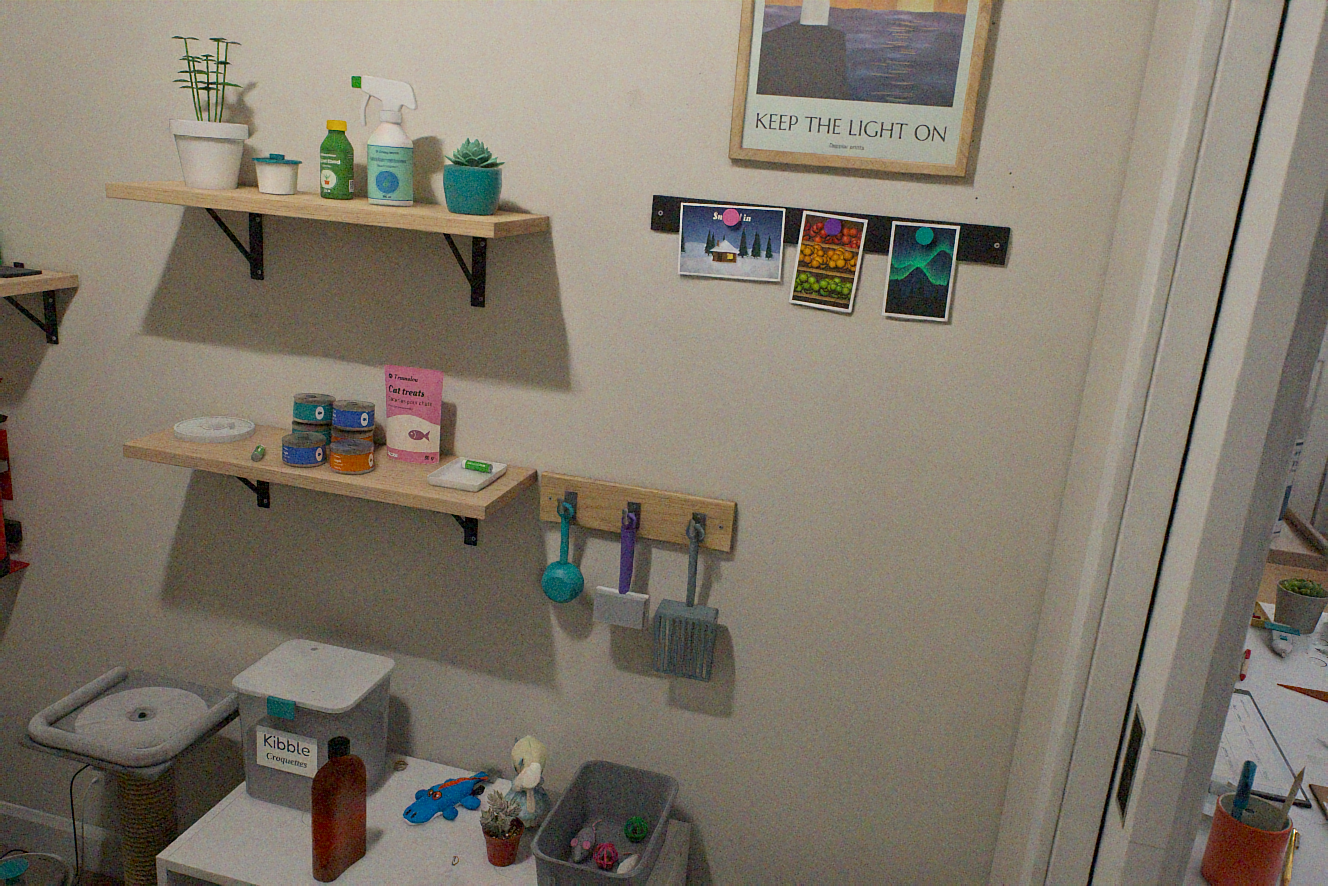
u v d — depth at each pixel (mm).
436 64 1577
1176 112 1005
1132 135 1353
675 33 1474
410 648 1853
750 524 1625
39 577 2045
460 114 1586
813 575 1618
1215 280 962
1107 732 1094
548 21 1517
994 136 1397
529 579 1754
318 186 1679
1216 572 930
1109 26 1330
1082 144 1371
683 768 1765
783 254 1509
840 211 1474
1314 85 821
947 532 1546
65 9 1722
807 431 1564
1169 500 1020
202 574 1936
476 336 1670
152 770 1649
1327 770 1532
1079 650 1097
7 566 1984
